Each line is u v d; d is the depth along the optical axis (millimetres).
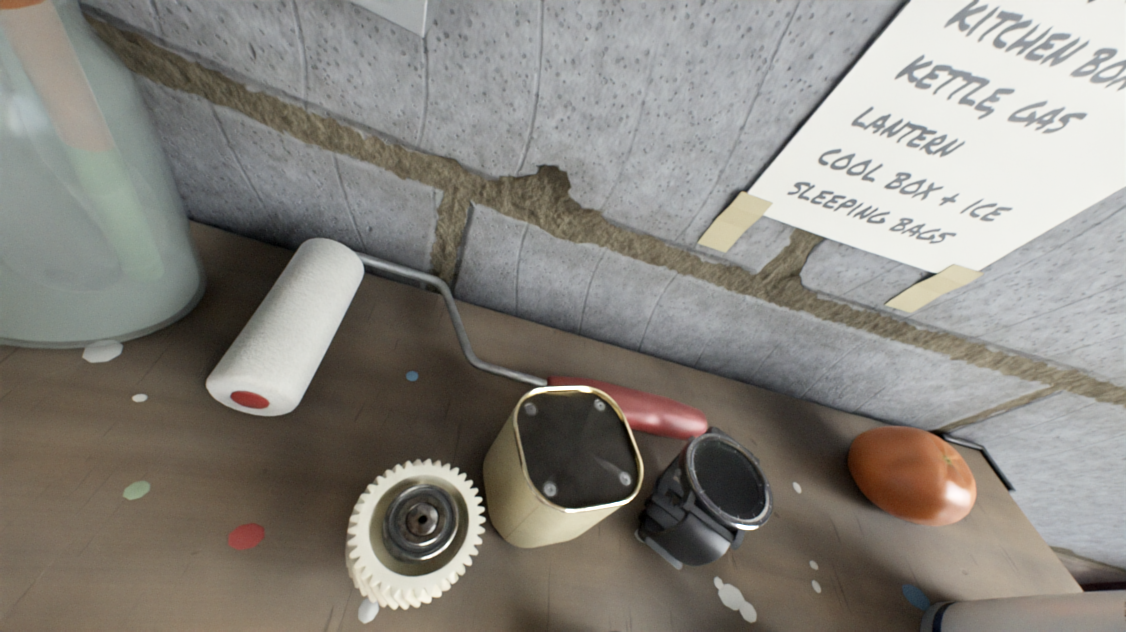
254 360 205
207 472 205
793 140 227
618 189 252
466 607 207
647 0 191
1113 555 589
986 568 339
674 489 274
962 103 215
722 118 222
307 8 202
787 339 341
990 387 371
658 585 245
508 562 224
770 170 238
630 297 316
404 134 237
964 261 278
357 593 197
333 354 257
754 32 198
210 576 186
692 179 246
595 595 230
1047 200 250
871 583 296
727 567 266
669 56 204
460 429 256
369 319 279
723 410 342
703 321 331
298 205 275
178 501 197
